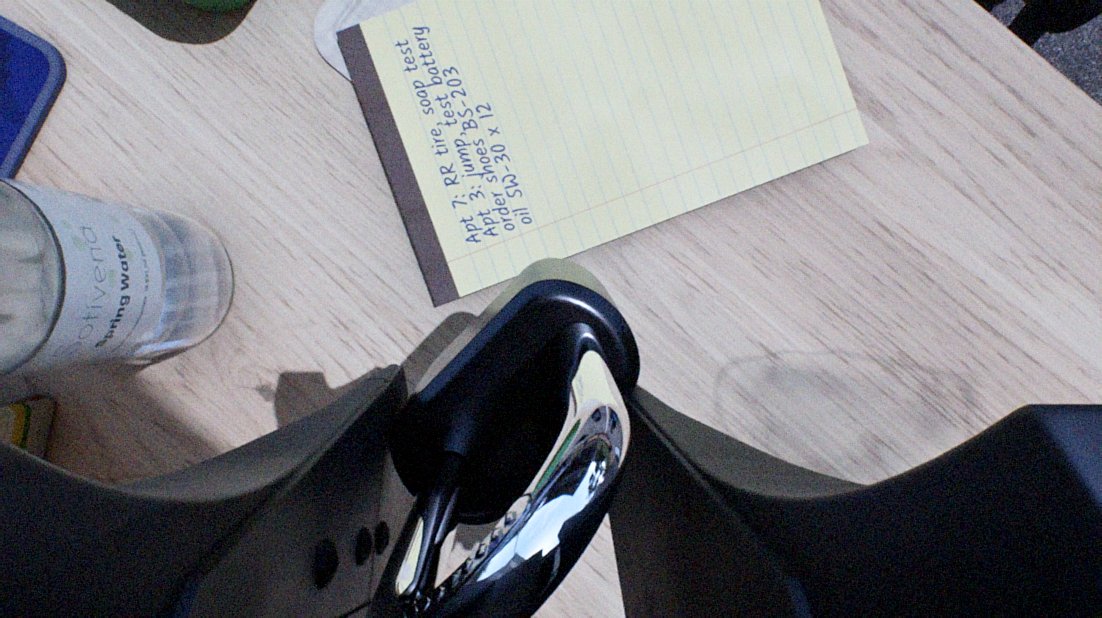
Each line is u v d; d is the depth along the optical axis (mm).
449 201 291
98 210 223
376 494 116
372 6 298
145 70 302
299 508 76
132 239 230
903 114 299
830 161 300
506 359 118
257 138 302
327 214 302
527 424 120
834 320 301
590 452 66
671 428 95
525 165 291
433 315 303
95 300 207
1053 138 299
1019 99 299
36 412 291
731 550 67
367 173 302
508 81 290
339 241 302
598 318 117
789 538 56
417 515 97
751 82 290
